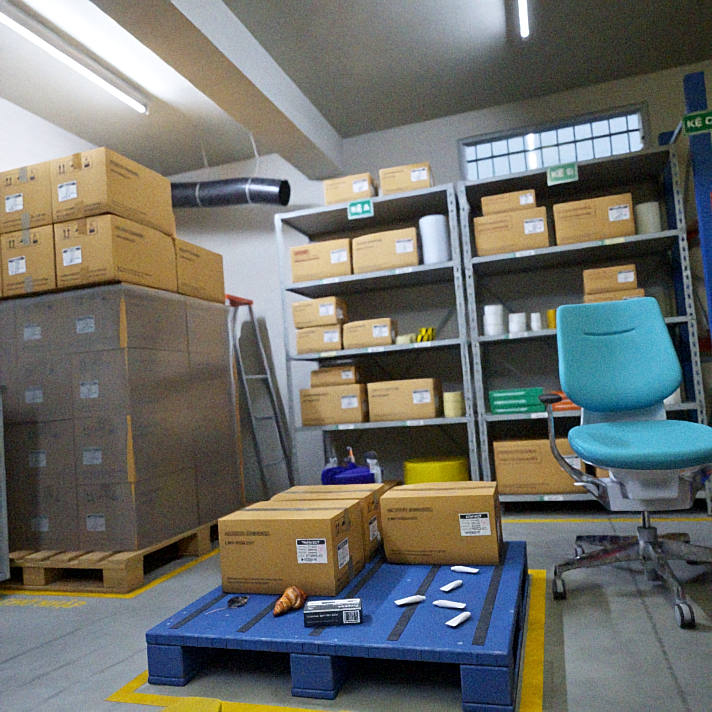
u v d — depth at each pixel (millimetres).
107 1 2336
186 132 4081
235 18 2891
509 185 3622
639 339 2375
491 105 4031
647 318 2374
